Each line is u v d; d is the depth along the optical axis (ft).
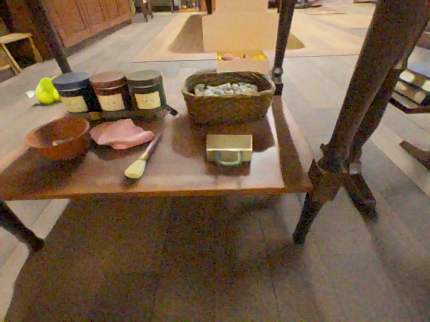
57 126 1.590
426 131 2.918
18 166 1.487
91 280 1.553
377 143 2.736
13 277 1.589
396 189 2.144
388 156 2.534
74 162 1.506
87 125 1.514
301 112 3.422
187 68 5.328
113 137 1.663
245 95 1.665
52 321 1.374
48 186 1.331
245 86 2.021
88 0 7.423
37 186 1.333
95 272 1.595
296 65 5.275
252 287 1.491
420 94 1.603
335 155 1.114
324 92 3.993
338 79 4.484
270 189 1.283
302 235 1.629
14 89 4.501
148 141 1.684
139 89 1.781
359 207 1.974
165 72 5.130
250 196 2.124
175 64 5.610
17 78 5.032
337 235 1.776
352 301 1.417
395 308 1.385
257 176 1.353
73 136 1.645
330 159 1.142
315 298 1.432
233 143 1.621
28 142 1.370
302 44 6.848
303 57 5.787
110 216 1.979
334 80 4.447
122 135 1.685
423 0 0.691
